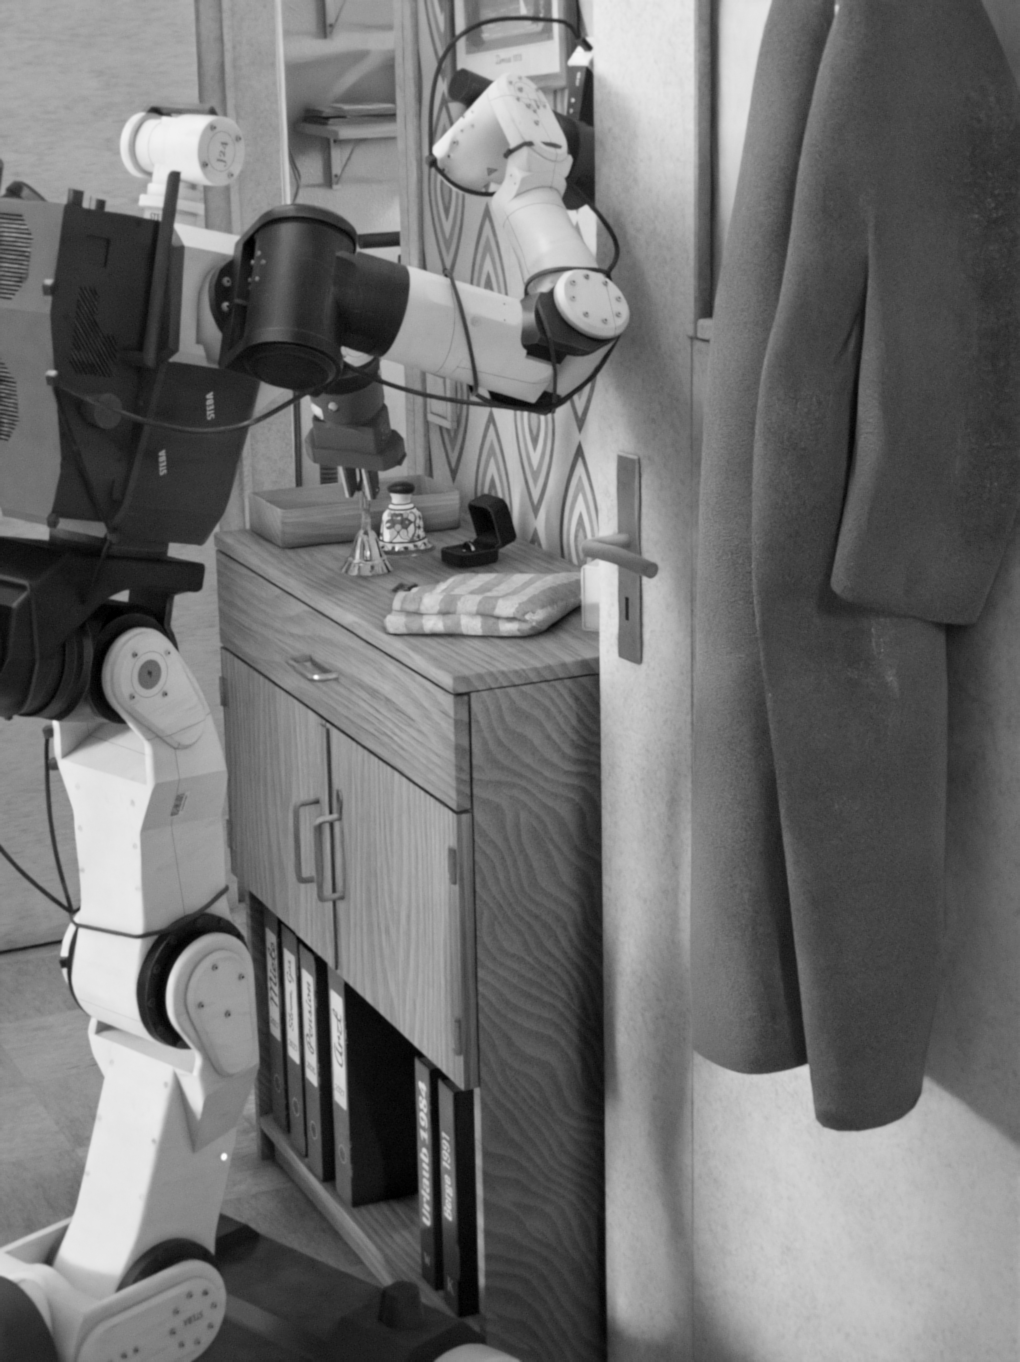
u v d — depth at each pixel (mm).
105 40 4325
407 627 3053
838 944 2397
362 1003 3466
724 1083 2839
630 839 2917
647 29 2658
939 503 2323
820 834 2379
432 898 3032
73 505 2558
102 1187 2866
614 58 2712
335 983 3476
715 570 2431
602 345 2597
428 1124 3260
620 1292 3086
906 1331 2640
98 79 4335
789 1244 2785
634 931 2939
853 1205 2681
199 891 2802
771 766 2436
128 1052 2867
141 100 4374
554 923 3015
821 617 2358
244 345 2481
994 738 2392
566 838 2995
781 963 2471
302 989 3577
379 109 5107
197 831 2786
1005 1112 2461
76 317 2503
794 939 2418
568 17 3170
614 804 2933
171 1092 2822
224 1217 3202
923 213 2268
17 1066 4162
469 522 3618
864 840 2383
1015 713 2363
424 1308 2984
